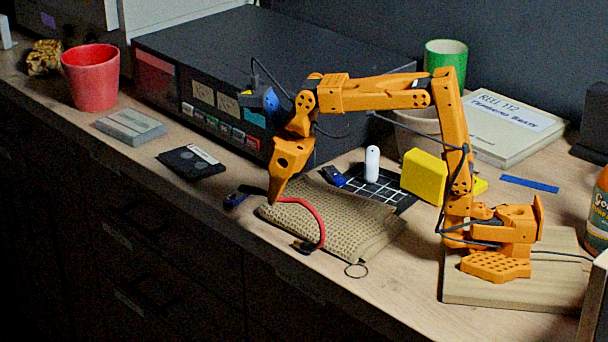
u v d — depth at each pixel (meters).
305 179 1.188
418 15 1.580
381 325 0.989
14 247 2.008
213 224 1.193
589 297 0.814
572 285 0.986
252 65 1.021
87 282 1.712
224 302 1.306
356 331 1.074
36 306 2.060
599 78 1.343
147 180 1.295
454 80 0.934
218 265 1.277
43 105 1.493
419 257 1.068
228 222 1.161
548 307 0.959
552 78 1.411
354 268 1.048
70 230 1.699
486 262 1.004
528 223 0.986
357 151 1.322
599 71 1.338
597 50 1.327
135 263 1.500
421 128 1.202
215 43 1.416
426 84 0.933
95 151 1.397
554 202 1.182
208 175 1.250
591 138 1.278
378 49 1.385
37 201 1.761
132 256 1.498
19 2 1.795
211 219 1.192
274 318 1.212
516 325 0.947
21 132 1.646
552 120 1.367
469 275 1.008
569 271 1.011
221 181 1.242
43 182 1.695
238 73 1.298
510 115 1.384
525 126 1.348
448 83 0.910
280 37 1.438
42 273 1.907
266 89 1.032
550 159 1.294
